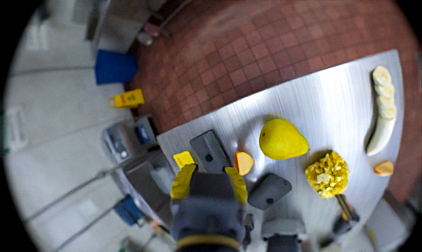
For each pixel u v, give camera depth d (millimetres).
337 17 364
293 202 206
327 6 359
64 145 597
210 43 954
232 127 209
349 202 136
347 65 90
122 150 1052
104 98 1262
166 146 314
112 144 971
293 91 147
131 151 1140
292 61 737
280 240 187
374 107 80
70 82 701
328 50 549
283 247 163
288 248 155
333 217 164
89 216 591
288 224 208
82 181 707
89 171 843
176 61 1173
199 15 864
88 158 882
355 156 118
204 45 984
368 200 104
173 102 1389
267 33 727
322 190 131
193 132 251
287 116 163
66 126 656
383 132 65
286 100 156
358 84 89
